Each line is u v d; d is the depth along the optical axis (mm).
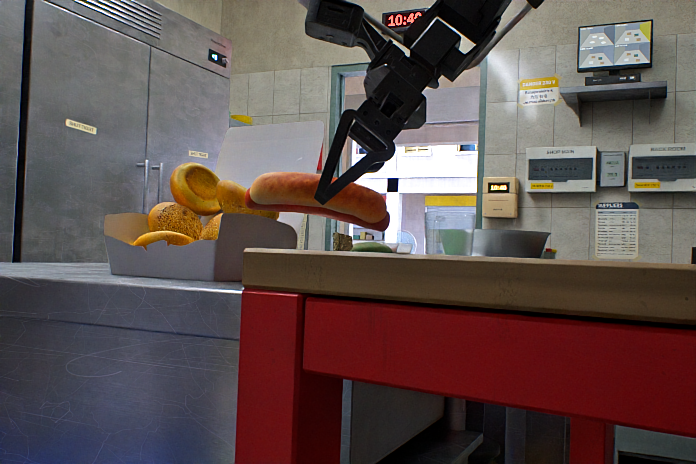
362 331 240
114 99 2775
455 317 220
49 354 647
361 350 240
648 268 186
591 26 3553
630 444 3042
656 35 3569
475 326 216
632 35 3467
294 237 786
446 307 230
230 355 561
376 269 236
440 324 223
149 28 2955
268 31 4577
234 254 700
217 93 3411
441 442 851
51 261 2506
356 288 240
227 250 690
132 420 601
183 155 3180
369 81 601
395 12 4149
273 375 261
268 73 4558
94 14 2673
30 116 2409
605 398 192
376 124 552
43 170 2465
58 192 2528
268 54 4570
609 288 191
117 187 2801
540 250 1422
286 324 258
